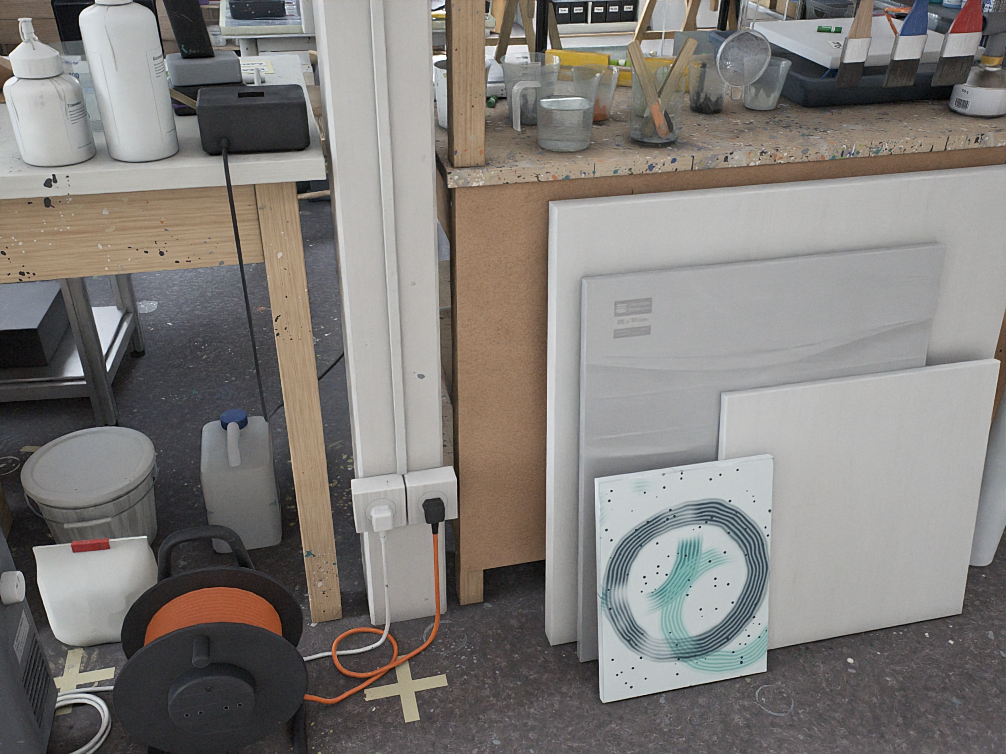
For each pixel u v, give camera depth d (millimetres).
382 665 1624
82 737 1495
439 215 1537
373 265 1332
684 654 1567
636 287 1376
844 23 1829
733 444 1499
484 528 1649
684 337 1429
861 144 1427
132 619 1408
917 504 1634
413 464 1532
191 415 2272
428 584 1680
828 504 1587
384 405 1459
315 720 1526
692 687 1595
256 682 1378
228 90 1263
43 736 1356
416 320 1395
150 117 1182
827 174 1444
